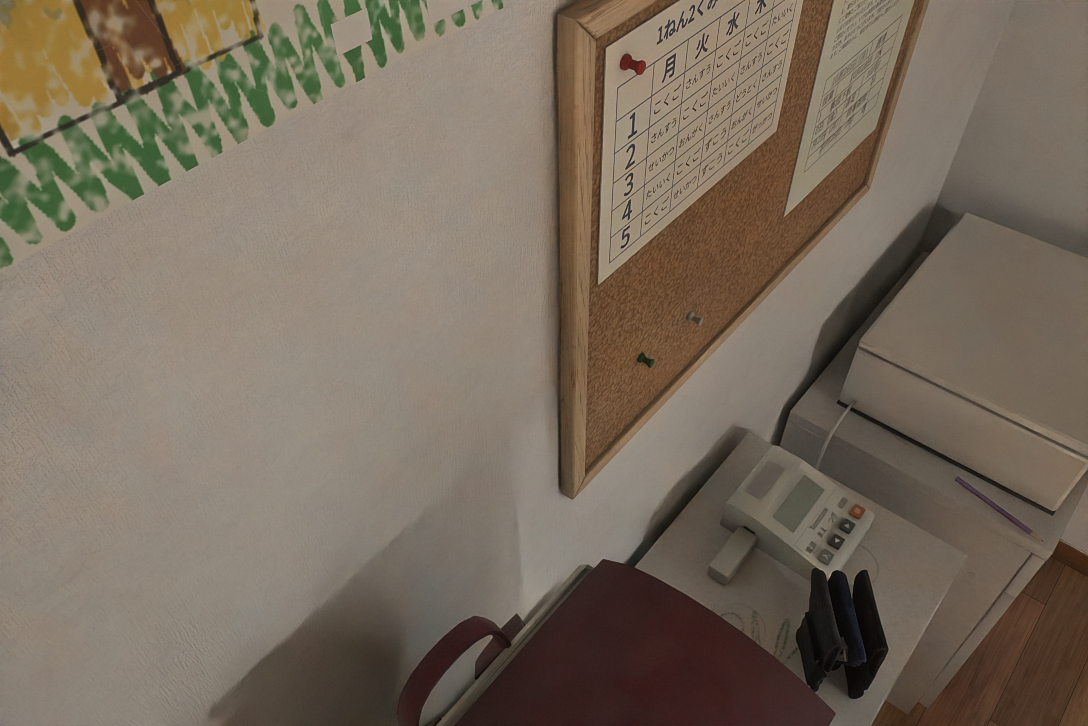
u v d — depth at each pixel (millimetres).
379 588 638
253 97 352
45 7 277
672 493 1148
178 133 334
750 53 668
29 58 280
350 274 452
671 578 1102
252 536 492
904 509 1378
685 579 1101
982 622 1416
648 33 540
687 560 1119
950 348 1292
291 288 424
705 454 1186
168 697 502
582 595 566
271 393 448
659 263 725
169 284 367
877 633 928
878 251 1439
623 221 634
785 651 1034
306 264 424
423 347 536
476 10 423
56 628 410
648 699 496
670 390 885
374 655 684
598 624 538
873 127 1021
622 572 567
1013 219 1552
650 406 867
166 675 491
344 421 508
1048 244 1447
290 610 559
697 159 683
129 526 415
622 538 1065
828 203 1030
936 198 1614
